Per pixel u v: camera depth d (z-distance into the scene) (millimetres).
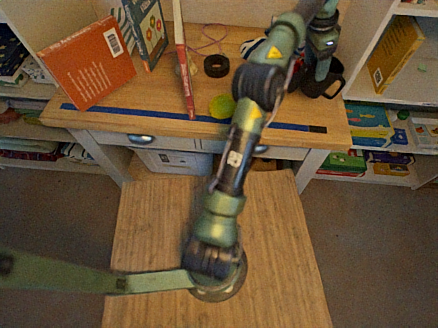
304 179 984
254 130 381
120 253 641
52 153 1417
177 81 828
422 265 1297
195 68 849
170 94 795
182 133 731
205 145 837
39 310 1155
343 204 1466
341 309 1184
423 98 927
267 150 830
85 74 688
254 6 941
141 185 744
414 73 1001
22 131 1201
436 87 961
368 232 1382
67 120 730
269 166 1331
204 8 964
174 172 1276
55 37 811
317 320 574
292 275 623
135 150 1092
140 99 781
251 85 363
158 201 718
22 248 1296
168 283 529
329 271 1271
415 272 1278
